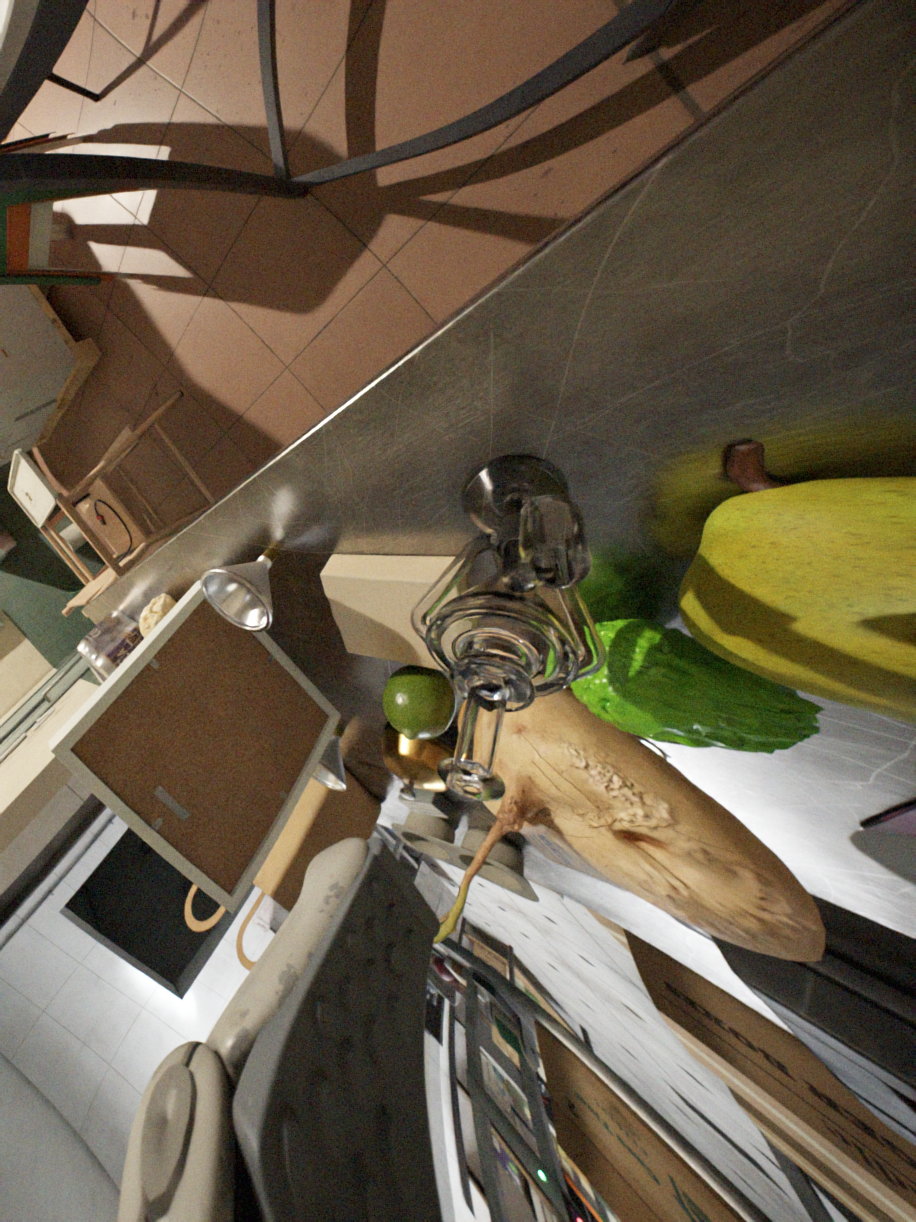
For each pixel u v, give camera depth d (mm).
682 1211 690
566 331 103
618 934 1135
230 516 316
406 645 229
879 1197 877
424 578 193
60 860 775
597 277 90
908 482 77
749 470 90
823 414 82
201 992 1959
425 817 453
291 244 844
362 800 540
